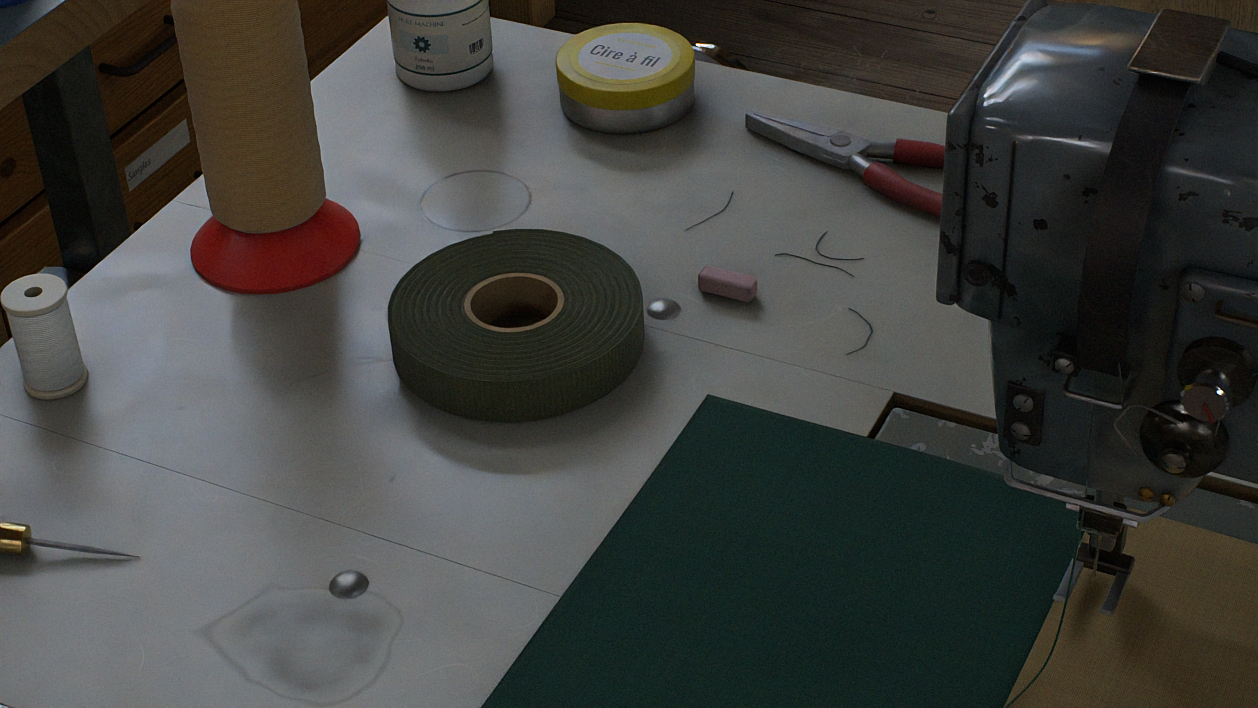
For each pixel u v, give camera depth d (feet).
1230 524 3.055
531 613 2.967
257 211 3.563
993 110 2.426
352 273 3.650
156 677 2.896
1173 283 2.419
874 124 3.973
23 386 3.432
